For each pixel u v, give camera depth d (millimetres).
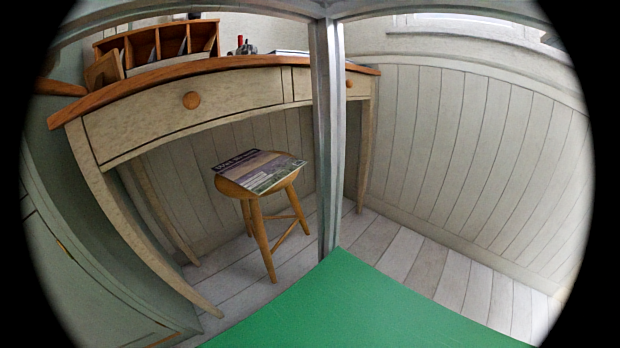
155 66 160
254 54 255
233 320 442
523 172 275
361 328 267
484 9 58
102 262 141
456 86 402
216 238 745
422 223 716
